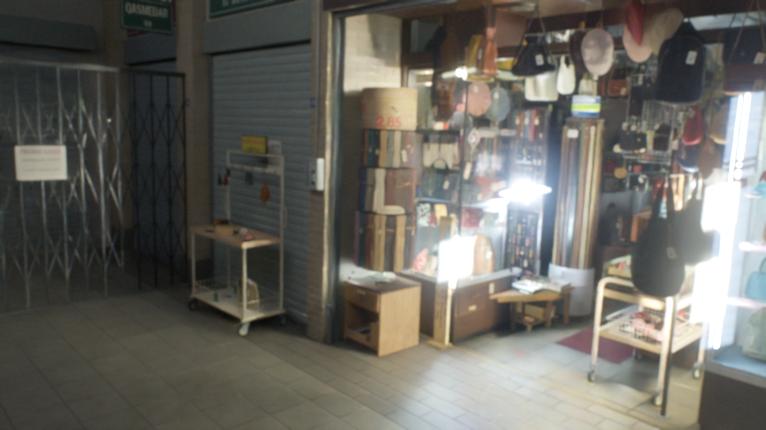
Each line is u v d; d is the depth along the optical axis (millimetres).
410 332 4847
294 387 4049
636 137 3754
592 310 6027
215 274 6385
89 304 5660
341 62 4609
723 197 3384
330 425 3559
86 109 7735
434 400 3930
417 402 3893
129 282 6452
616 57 6354
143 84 7414
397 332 4741
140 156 7675
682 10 3912
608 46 3496
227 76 5853
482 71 3913
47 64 5229
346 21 4604
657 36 3359
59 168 5415
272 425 3536
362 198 4631
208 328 5127
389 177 4506
